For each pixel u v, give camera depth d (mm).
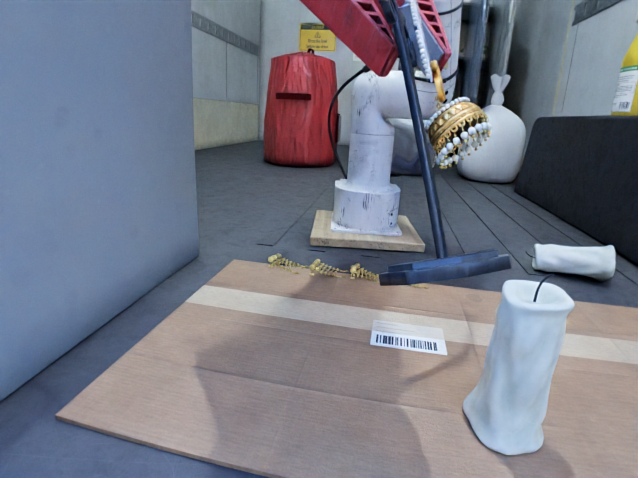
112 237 378
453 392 306
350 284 502
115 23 340
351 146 674
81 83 312
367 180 668
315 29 2872
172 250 500
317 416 275
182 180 505
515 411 240
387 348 364
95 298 362
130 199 401
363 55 187
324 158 1648
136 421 258
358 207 665
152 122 422
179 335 366
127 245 404
